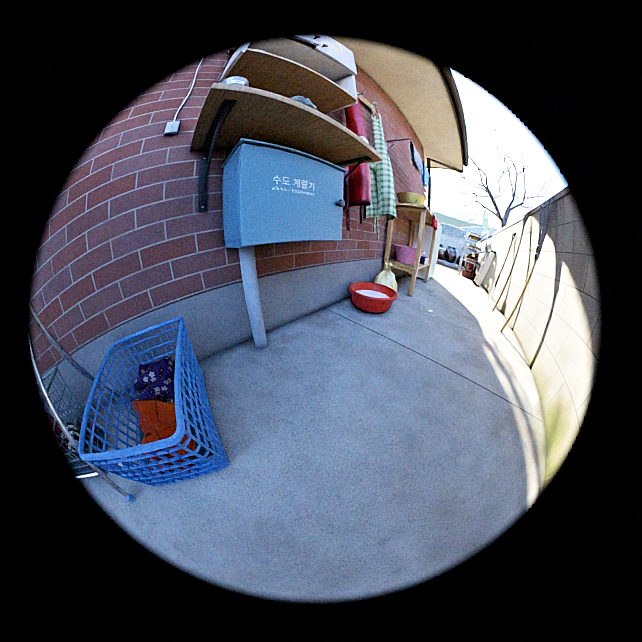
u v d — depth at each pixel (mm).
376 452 287
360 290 1069
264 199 332
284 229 413
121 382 278
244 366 539
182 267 391
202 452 222
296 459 280
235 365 539
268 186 319
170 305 394
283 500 187
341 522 140
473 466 162
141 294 311
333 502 186
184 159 214
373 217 979
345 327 781
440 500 125
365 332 745
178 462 139
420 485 183
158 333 383
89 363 156
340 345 661
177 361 236
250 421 359
